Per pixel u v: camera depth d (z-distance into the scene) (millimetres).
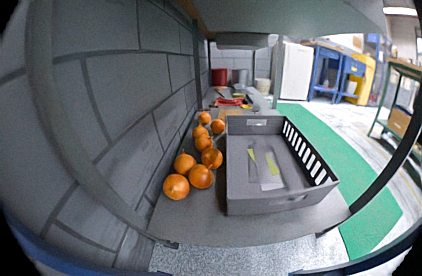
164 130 496
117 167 230
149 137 383
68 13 61
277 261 232
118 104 241
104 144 198
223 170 434
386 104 1617
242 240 219
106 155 201
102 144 193
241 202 228
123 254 154
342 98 1949
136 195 281
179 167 375
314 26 253
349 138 775
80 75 132
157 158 429
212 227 254
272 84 1922
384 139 631
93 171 132
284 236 208
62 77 96
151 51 361
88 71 148
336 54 1230
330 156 634
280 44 701
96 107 179
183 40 671
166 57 481
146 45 322
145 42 314
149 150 379
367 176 398
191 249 300
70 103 119
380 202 218
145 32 301
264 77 2018
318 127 977
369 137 721
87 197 131
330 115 1224
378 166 417
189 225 258
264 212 266
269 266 223
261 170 409
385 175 113
